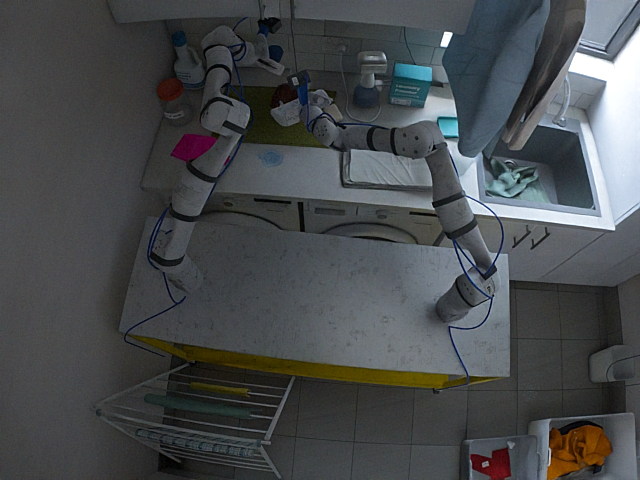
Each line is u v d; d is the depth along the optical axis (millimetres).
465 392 2142
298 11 1130
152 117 1596
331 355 1316
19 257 880
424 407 2114
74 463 1101
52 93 930
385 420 2088
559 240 1717
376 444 2040
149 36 1433
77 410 1153
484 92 1084
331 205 1659
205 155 1025
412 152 1044
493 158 1901
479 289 1056
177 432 1523
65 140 1032
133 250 1561
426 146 1017
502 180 1842
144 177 1573
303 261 1434
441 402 2123
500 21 1060
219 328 1342
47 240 1000
